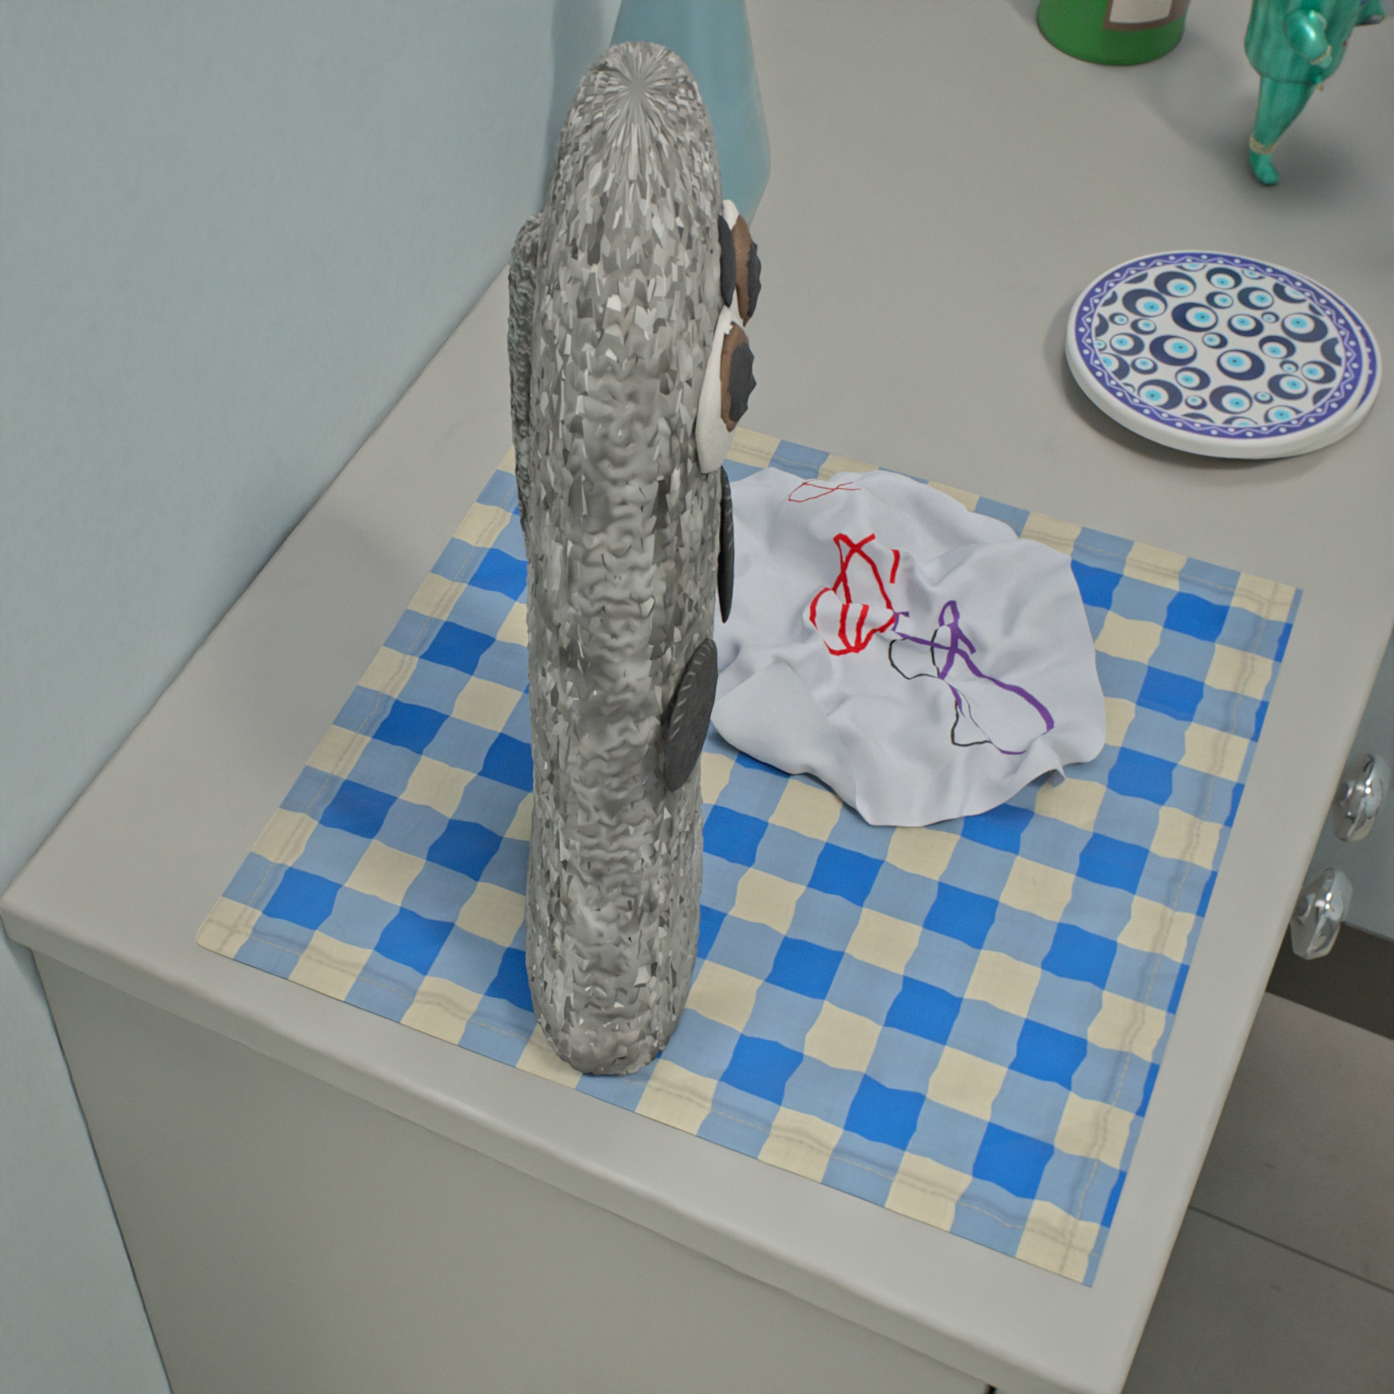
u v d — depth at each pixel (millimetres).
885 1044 610
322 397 733
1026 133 874
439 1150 642
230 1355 853
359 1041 614
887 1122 595
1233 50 908
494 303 812
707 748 677
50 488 602
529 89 798
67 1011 697
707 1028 614
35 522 601
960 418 771
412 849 654
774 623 705
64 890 648
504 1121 598
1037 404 775
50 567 616
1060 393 778
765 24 924
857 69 903
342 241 707
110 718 677
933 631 691
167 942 636
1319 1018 1550
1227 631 706
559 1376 717
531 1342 708
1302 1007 1556
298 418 722
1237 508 741
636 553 460
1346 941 1491
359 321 738
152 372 629
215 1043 662
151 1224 794
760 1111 598
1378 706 1340
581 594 473
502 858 652
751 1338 632
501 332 802
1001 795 656
